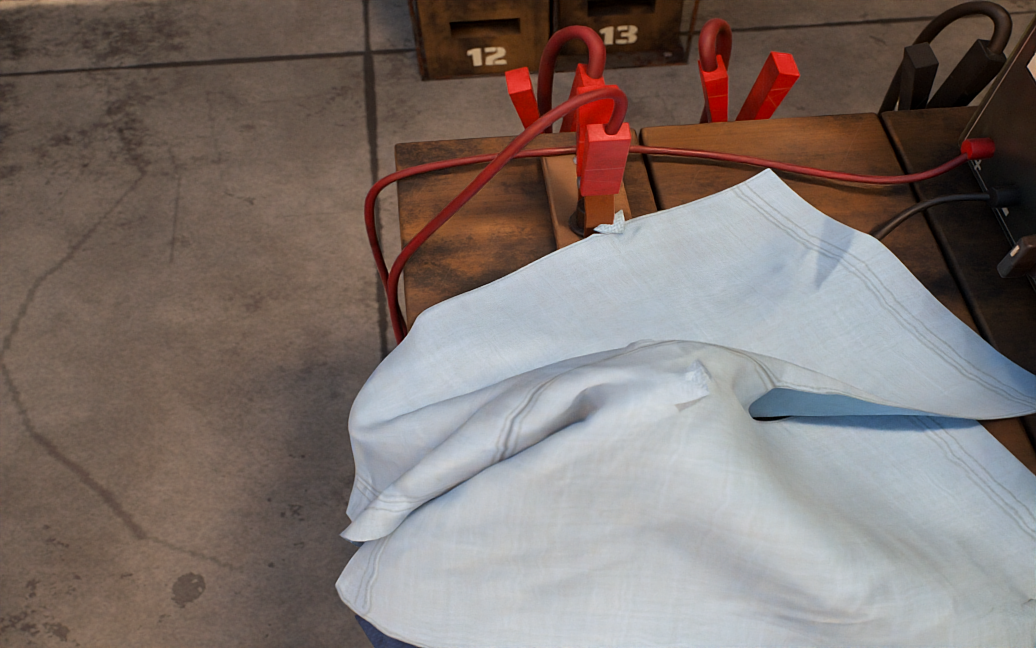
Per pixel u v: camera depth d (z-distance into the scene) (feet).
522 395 1.238
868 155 1.959
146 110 5.867
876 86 5.926
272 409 4.700
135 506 4.424
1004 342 1.705
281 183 5.525
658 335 1.644
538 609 1.344
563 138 1.994
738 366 1.277
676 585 1.314
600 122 1.590
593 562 1.292
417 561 1.341
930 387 1.635
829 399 1.527
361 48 6.165
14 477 4.511
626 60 6.050
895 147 1.984
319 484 4.476
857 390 1.449
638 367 1.160
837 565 1.215
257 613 4.143
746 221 1.855
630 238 1.775
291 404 4.715
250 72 6.048
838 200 1.893
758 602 1.307
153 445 4.597
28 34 6.270
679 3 5.783
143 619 4.133
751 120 2.019
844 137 1.988
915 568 1.304
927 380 1.646
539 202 1.897
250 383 4.784
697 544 1.239
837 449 1.574
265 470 4.519
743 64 6.048
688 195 1.904
